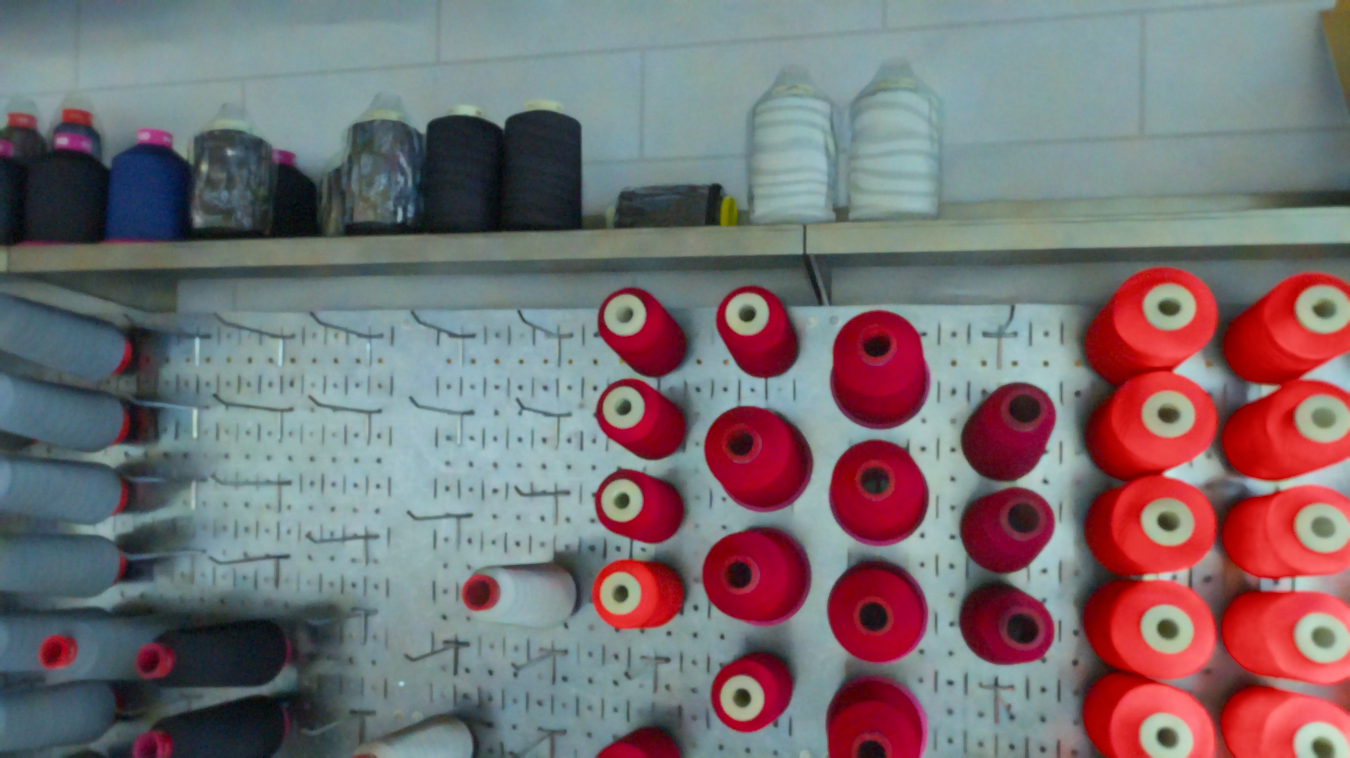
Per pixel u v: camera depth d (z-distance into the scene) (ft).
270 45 3.386
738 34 2.996
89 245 2.747
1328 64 2.611
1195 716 2.241
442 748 2.829
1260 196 2.629
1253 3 2.663
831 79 2.925
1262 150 2.646
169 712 3.351
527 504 3.053
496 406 3.084
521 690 3.045
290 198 3.040
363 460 3.191
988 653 2.341
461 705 3.092
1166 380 2.276
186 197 2.883
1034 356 2.708
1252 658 2.363
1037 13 2.793
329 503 3.217
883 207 2.303
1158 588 2.274
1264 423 2.256
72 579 3.137
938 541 2.758
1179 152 2.695
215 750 2.844
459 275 3.204
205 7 3.451
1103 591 2.503
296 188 3.056
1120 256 2.611
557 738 3.014
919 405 2.719
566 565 3.019
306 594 3.231
